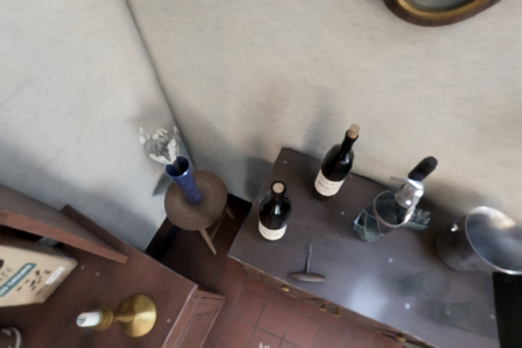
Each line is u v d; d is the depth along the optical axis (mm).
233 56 636
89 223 639
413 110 525
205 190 1091
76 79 579
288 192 777
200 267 1411
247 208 1602
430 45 400
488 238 624
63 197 669
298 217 736
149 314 517
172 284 564
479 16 340
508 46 353
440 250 654
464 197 665
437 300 603
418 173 466
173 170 891
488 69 387
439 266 649
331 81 570
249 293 1339
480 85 413
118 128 786
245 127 889
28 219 314
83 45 561
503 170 533
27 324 511
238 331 1235
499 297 650
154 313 524
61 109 572
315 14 451
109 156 793
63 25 504
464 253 562
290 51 550
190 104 917
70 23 515
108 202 864
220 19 552
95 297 542
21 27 444
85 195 748
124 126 809
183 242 1486
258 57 605
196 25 594
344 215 737
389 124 592
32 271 468
